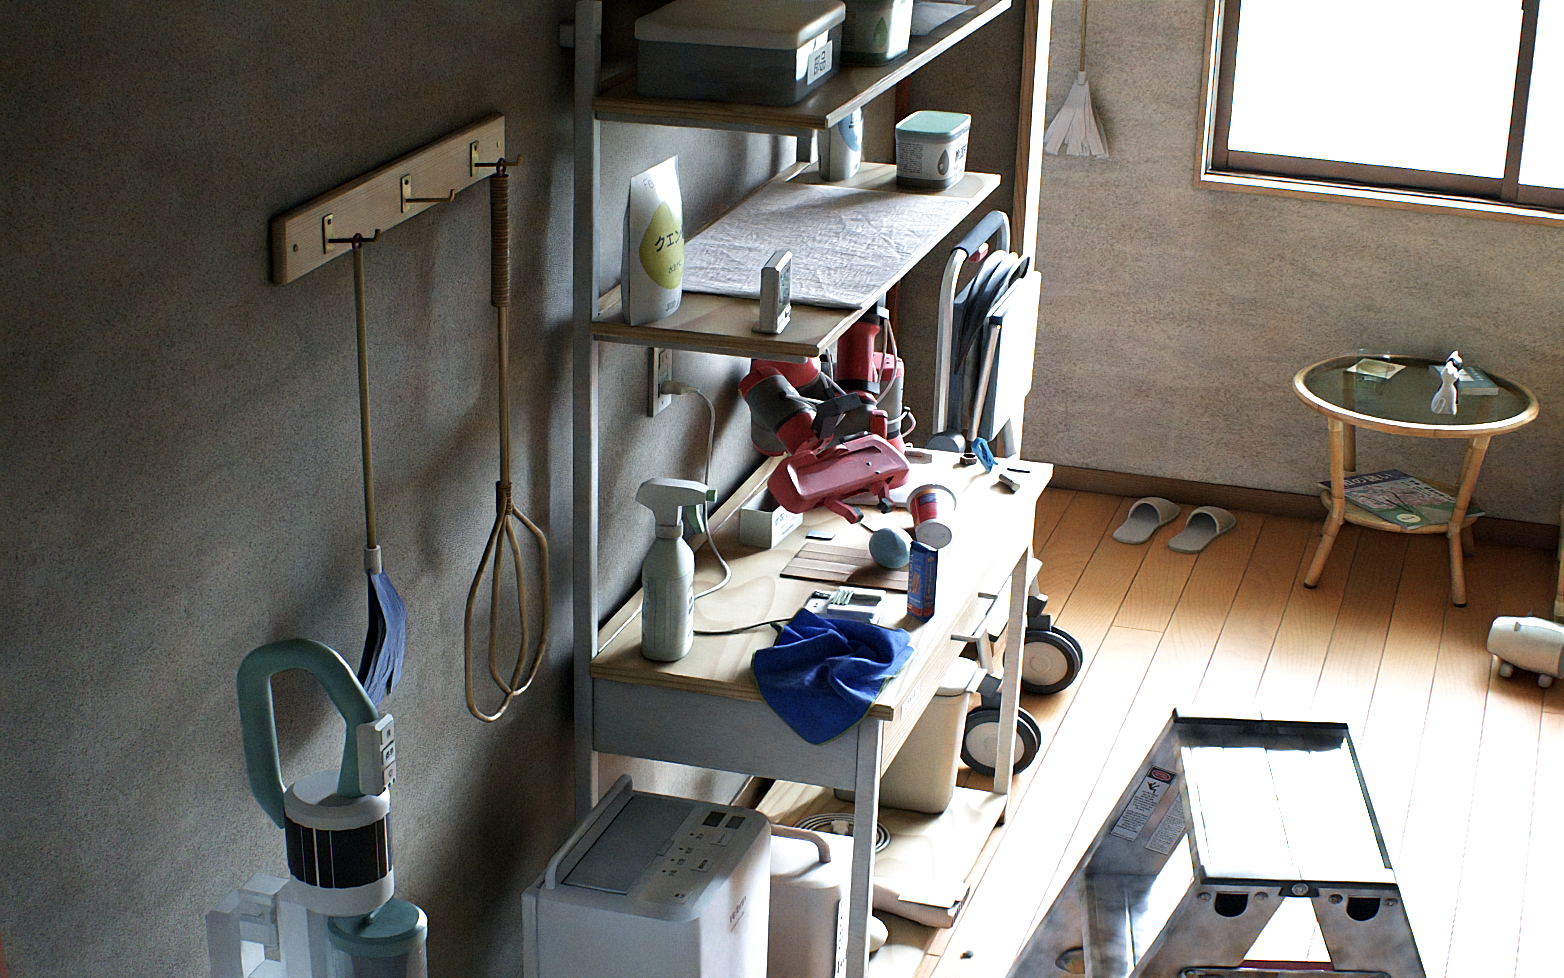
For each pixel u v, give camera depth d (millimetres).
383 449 2612
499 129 2730
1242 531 5466
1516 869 4046
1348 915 2582
